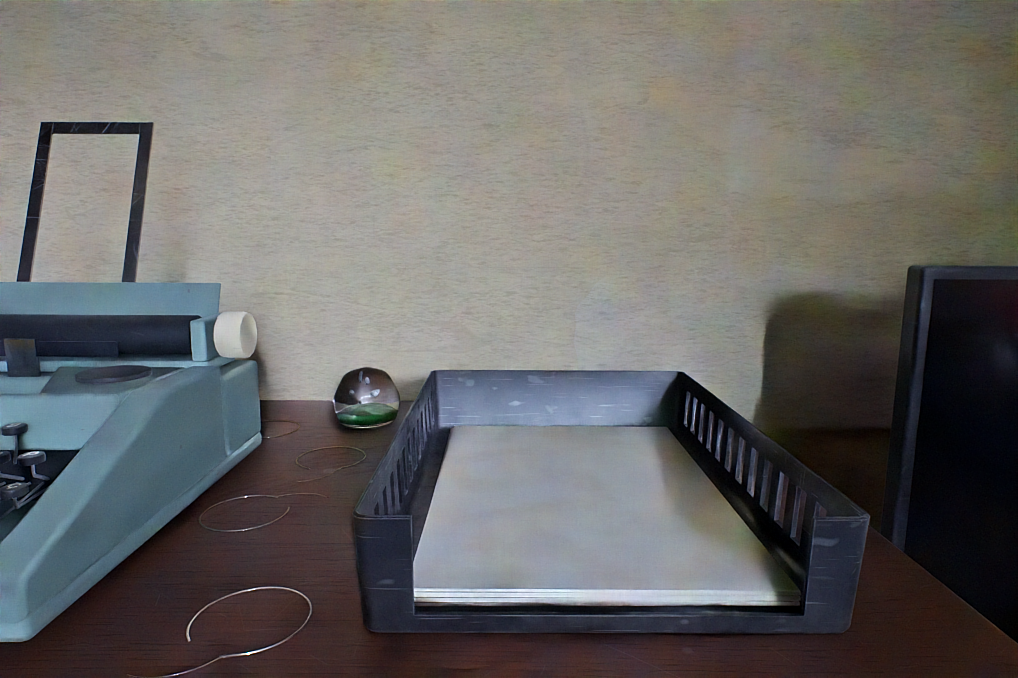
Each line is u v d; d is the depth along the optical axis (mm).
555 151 755
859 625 333
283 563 393
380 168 758
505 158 756
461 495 464
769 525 423
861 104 748
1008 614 601
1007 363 563
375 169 758
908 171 760
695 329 790
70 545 329
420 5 729
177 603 350
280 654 308
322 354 794
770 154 757
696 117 750
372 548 312
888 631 328
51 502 338
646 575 356
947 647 316
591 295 783
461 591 342
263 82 742
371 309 785
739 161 758
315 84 743
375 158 756
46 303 558
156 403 413
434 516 429
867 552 411
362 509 325
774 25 734
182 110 747
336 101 746
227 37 734
